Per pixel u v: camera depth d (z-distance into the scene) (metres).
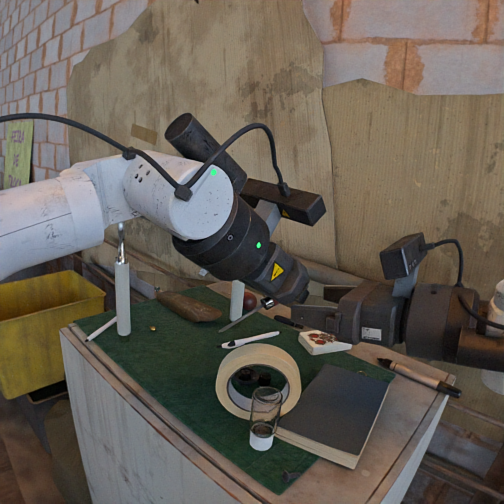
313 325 0.432
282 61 0.863
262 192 0.458
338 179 0.829
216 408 0.488
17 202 0.241
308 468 0.398
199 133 0.333
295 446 0.430
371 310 0.400
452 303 0.360
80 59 1.733
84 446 0.698
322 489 0.370
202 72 1.052
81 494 0.914
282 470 0.390
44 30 2.089
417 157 0.701
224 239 0.360
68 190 0.265
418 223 0.722
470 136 0.623
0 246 0.229
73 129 1.724
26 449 1.298
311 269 0.841
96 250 1.705
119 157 0.340
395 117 0.716
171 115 1.177
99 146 1.546
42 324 1.244
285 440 0.437
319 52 0.793
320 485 0.375
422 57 0.698
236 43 0.949
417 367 0.632
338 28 0.811
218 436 0.436
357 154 0.788
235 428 0.453
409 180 0.720
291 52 0.842
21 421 1.443
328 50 0.841
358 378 0.550
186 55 1.088
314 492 0.365
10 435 1.347
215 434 0.439
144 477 0.507
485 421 0.603
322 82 0.807
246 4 0.902
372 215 0.788
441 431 0.790
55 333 1.296
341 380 0.542
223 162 0.362
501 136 0.584
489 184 0.615
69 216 0.262
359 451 0.397
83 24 1.680
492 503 0.633
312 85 0.822
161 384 0.524
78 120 1.672
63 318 1.310
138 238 1.421
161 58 1.174
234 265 0.389
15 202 0.240
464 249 0.666
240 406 0.465
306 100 0.840
